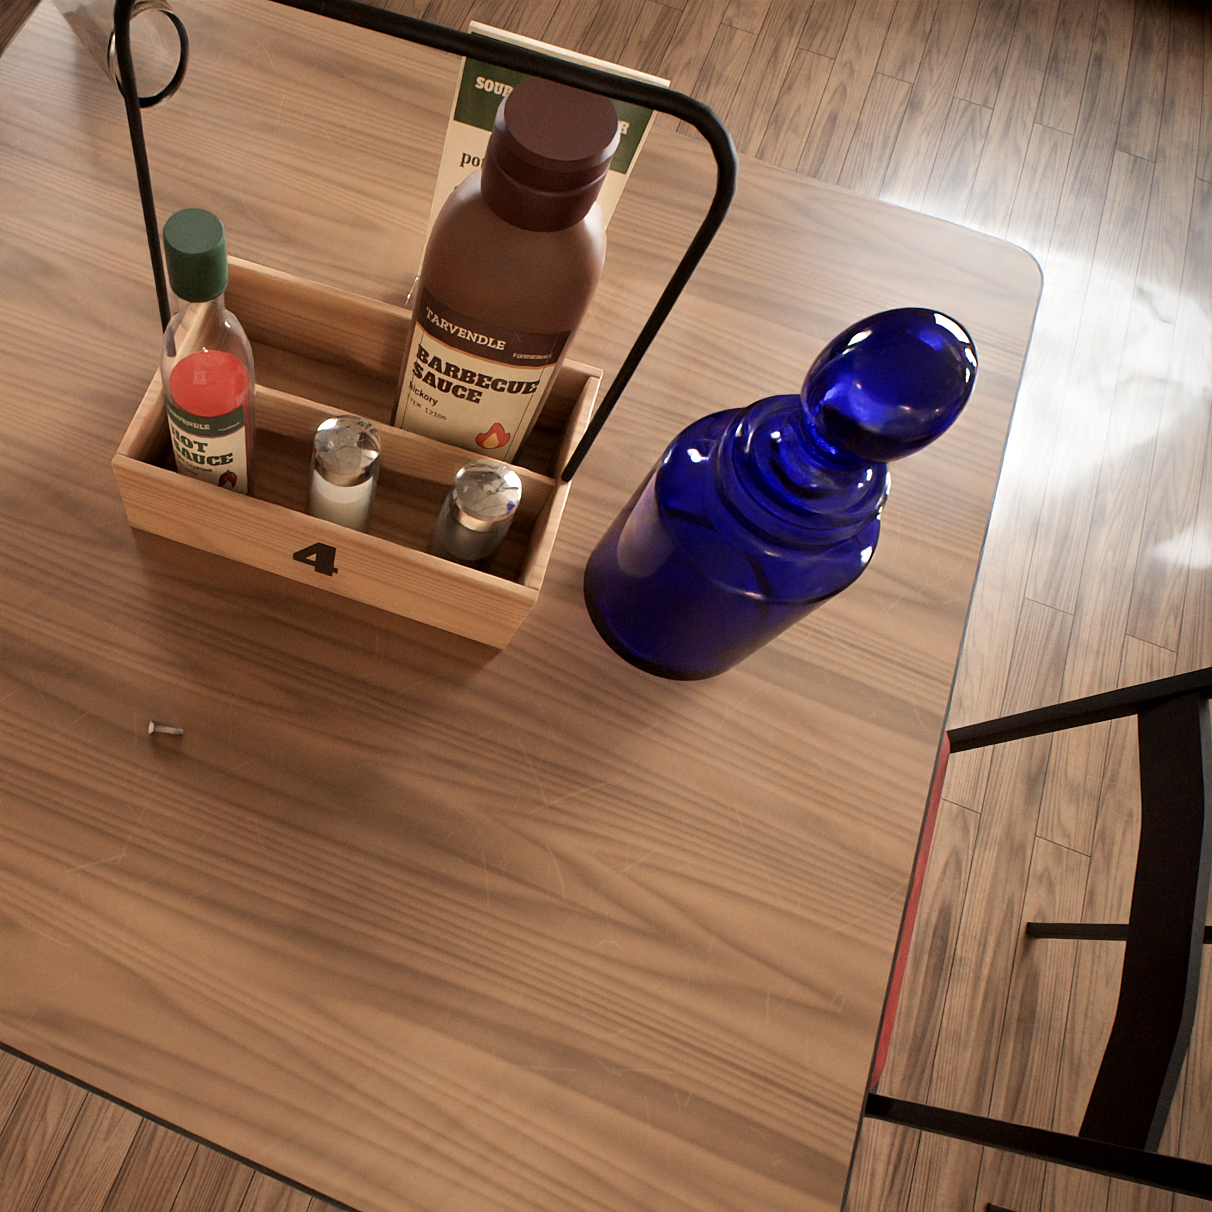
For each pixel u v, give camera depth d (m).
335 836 0.438
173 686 0.459
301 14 0.612
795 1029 0.417
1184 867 0.596
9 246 0.543
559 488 0.431
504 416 0.425
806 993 0.423
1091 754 1.272
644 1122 0.403
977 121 1.645
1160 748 0.641
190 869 0.431
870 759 0.460
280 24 0.609
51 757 0.446
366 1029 0.411
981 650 1.316
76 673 0.459
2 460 0.497
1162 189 1.609
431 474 0.465
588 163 0.302
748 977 0.424
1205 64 1.721
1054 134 1.641
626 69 0.396
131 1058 0.404
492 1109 0.402
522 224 0.325
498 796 0.447
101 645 0.465
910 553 0.498
